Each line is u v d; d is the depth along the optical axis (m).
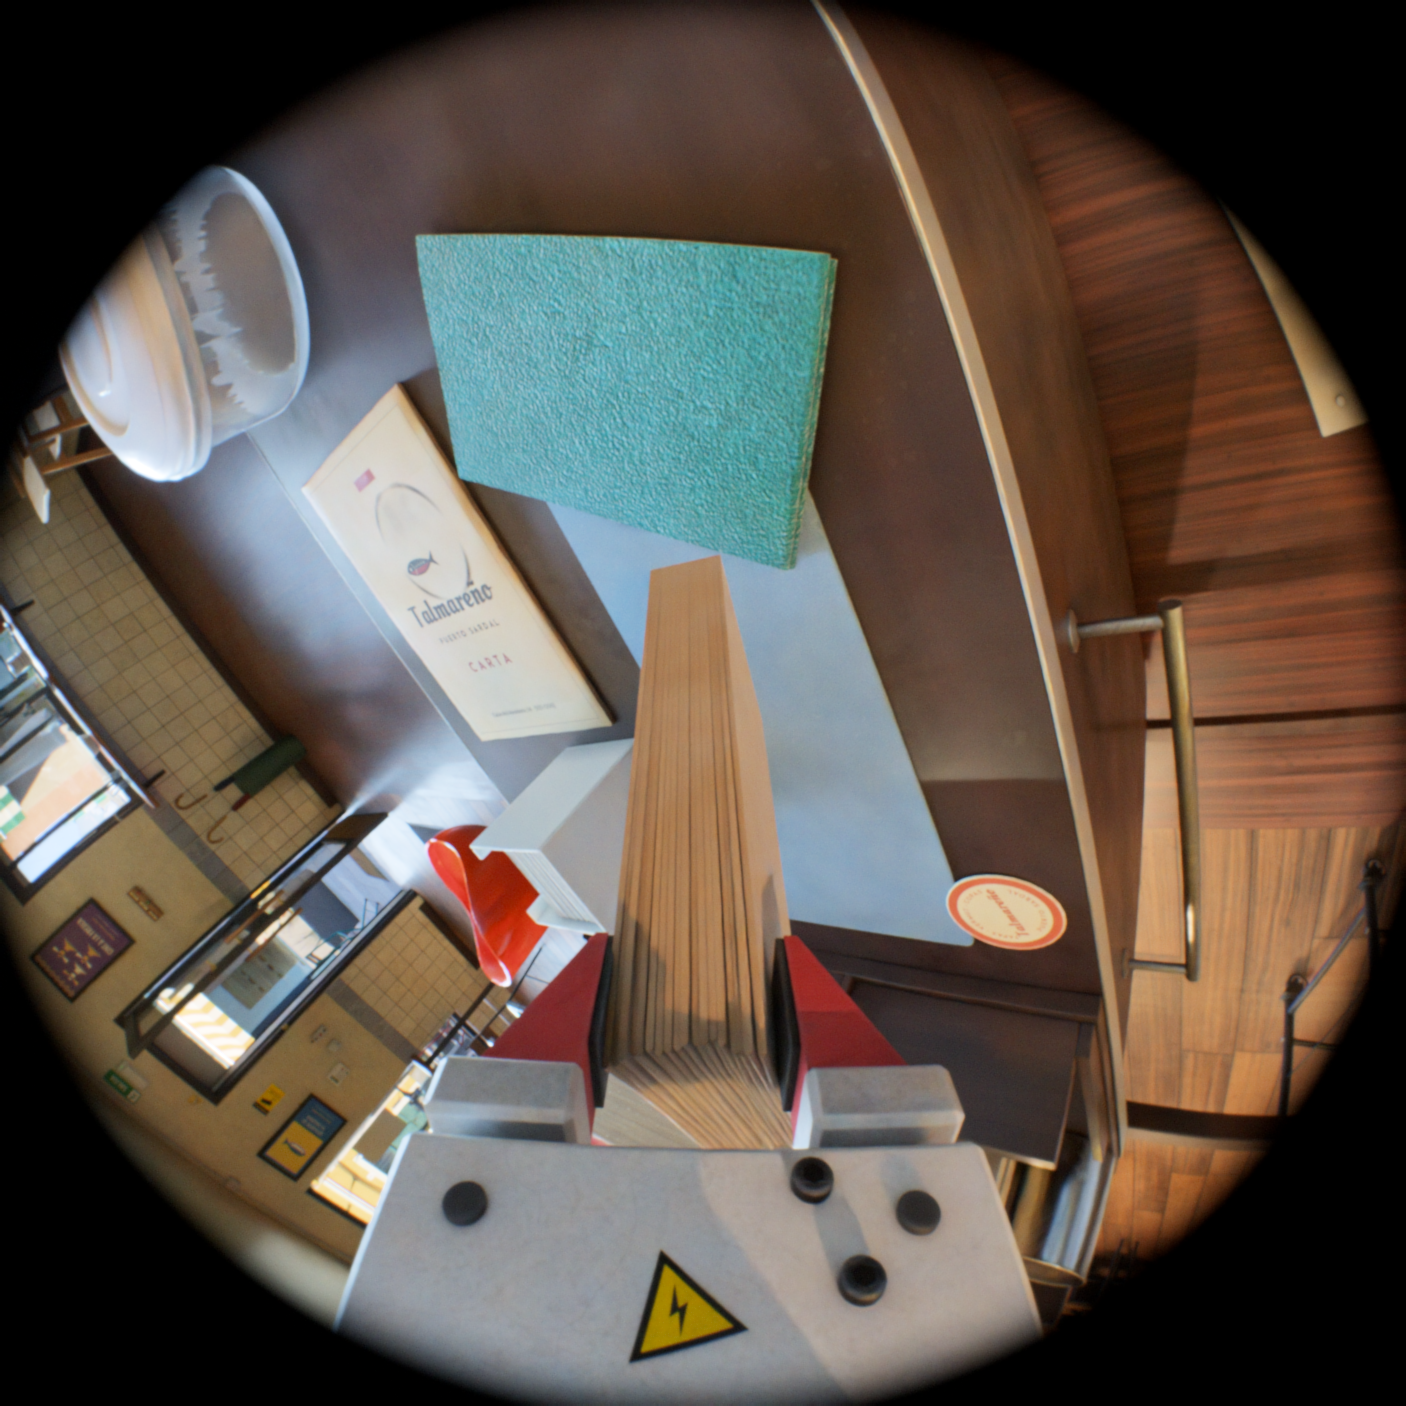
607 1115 0.596
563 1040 0.115
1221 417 0.903
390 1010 4.991
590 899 0.475
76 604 3.580
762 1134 0.171
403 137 0.303
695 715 0.190
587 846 0.480
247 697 4.386
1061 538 0.478
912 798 0.416
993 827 0.399
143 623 3.897
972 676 0.342
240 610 3.514
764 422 0.296
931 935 0.496
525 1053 0.112
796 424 0.289
